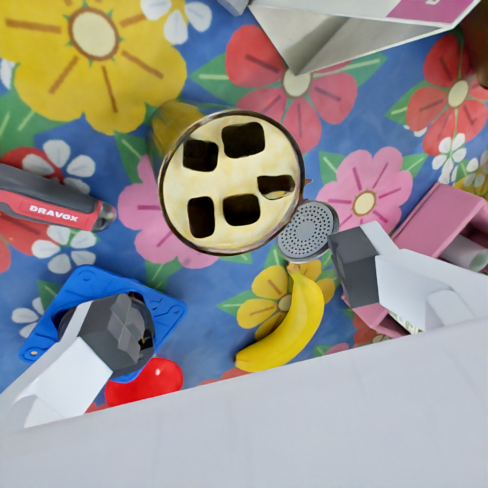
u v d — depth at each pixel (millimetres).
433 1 136
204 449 50
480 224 408
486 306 64
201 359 391
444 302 67
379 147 340
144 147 261
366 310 387
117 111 244
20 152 234
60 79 223
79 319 101
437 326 67
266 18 249
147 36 229
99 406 369
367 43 188
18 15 202
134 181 271
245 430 51
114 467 52
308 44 268
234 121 156
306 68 262
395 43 156
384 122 328
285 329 387
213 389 59
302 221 236
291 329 382
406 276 79
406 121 337
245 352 394
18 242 261
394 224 400
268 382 56
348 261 87
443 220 362
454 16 126
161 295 302
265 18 249
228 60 253
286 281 381
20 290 279
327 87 291
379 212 382
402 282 82
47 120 231
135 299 295
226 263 340
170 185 161
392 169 359
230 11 235
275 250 355
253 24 248
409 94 324
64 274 286
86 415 63
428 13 134
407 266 78
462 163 393
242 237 190
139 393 338
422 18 135
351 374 53
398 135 342
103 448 55
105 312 100
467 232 446
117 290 285
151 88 244
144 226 291
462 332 54
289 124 294
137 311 114
